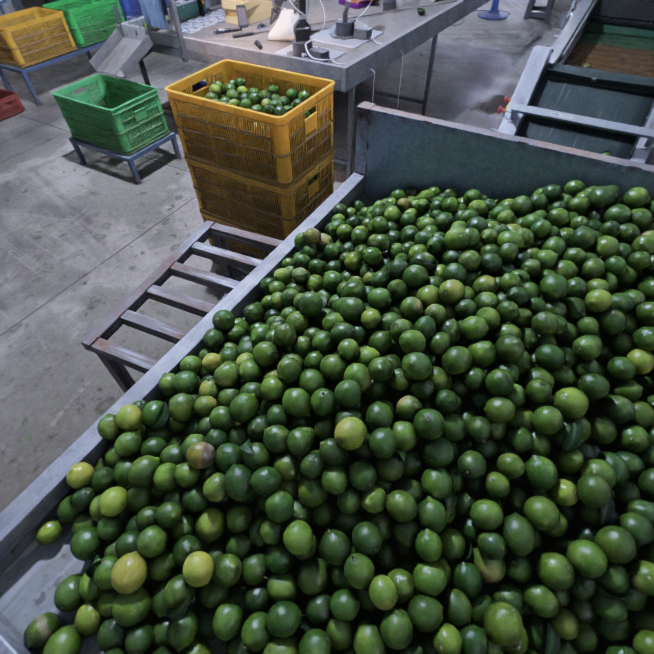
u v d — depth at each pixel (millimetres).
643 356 905
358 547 721
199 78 1886
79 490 862
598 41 3240
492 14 5590
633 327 961
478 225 1121
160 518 774
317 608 713
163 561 764
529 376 873
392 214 1307
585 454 822
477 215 1221
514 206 1202
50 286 2340
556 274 960
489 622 683
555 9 5861
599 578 723
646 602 725
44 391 1888
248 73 1964
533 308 944
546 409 802
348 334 912
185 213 2780
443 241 1094
